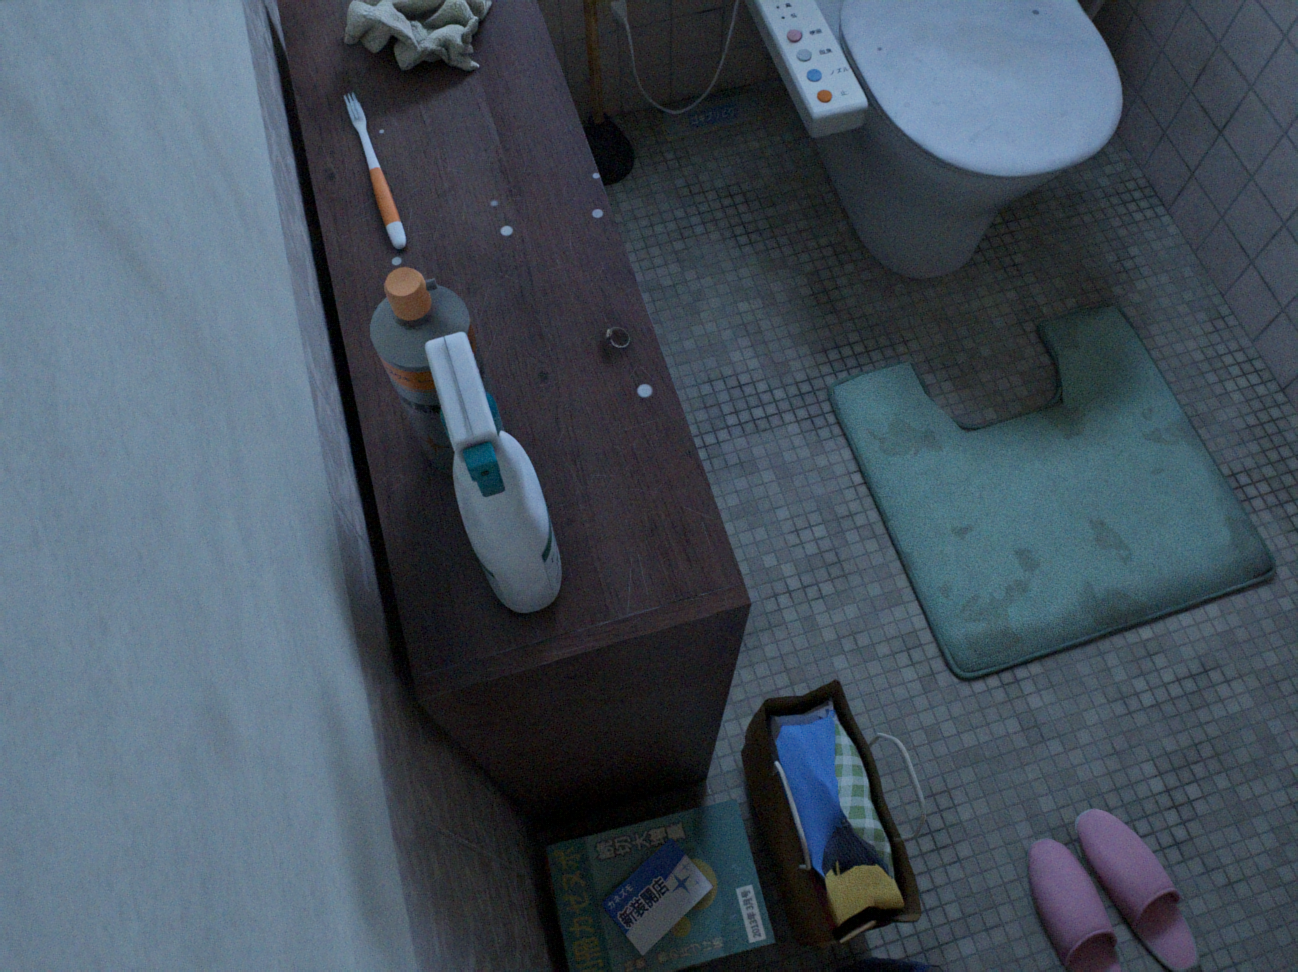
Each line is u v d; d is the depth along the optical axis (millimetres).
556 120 974
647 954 1250
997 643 1643
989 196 1593
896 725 1601
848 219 2017
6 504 275
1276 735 1587
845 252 1984
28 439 298
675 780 1485
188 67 636
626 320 878
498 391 850
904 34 1595
